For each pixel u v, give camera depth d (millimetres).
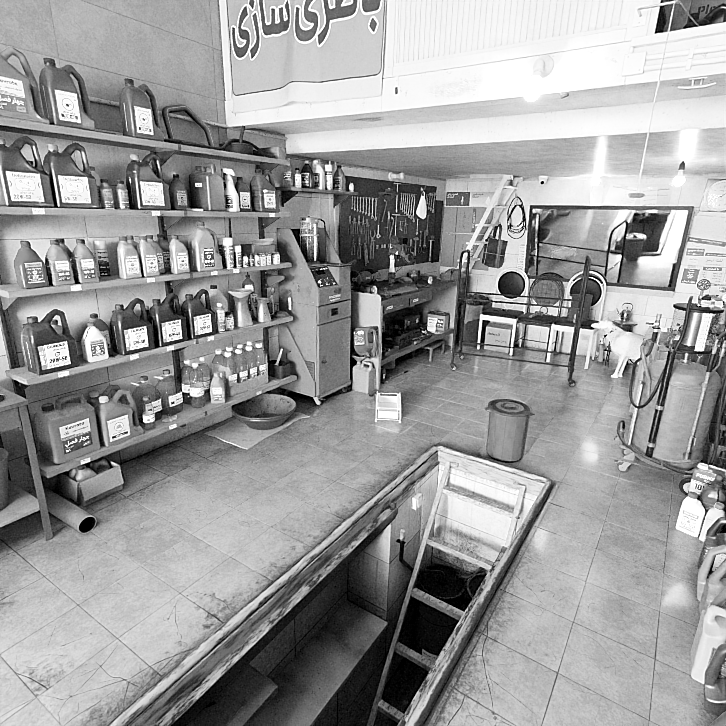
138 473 3083
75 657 1836
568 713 1676
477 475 3321
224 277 3604
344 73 2763
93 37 2594
